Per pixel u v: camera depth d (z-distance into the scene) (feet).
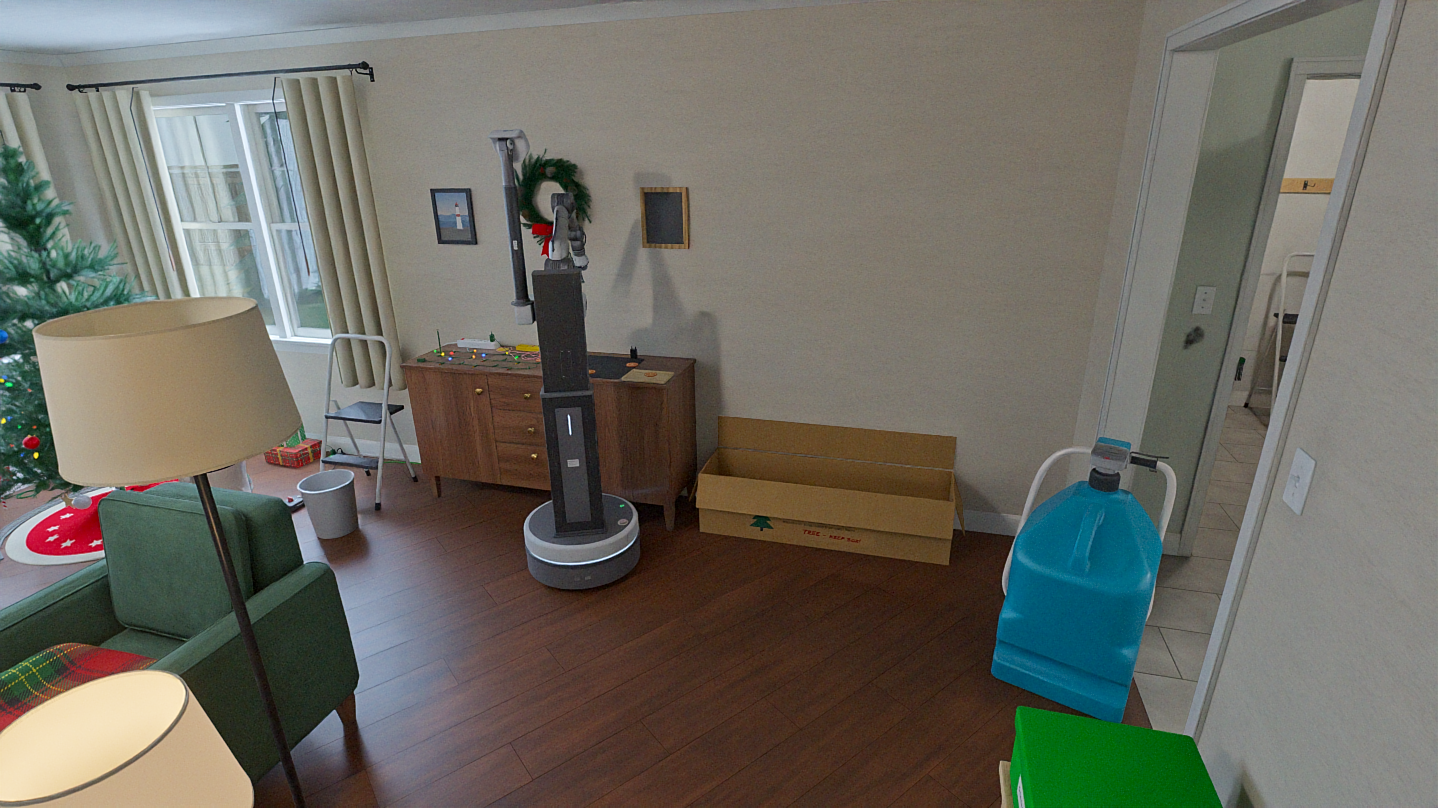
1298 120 14.413
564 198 9.402
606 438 11.172
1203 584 9.867
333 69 11.488
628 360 11.712
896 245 10.276
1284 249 15.237
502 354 12.167
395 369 13.071
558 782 6.968
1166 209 7.843
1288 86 8.319
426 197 12.230
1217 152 8.788
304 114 11.942
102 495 12.397
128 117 12.848
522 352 12.296
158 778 2.971
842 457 11.570
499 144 8.346
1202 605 9.420
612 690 8.156
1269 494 4.700
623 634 9.101
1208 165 8.861
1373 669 3.538
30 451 10.897
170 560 6.542
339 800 6.799
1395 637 3.401
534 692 8.145
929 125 9.622
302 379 14.498
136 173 13.373
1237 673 4.941
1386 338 3.655
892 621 9.250
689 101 10.424
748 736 7.480
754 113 10.221
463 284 12.610
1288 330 15.726
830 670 8.405
